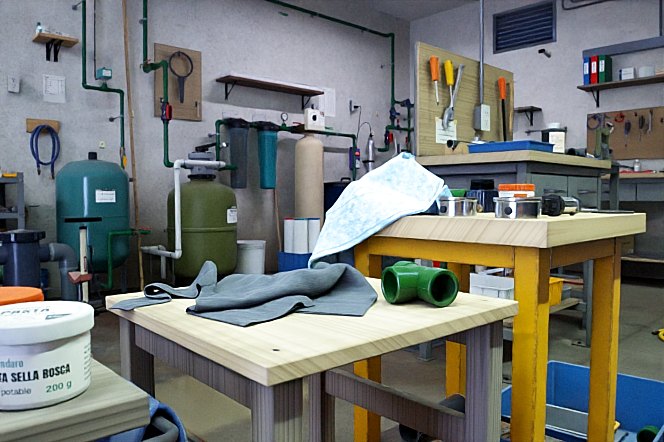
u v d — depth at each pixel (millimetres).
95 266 3269
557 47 4854
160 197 4095
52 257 2079
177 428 428
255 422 452
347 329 526
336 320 564
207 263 745
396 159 1024
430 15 5875
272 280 673
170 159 4141
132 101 3916
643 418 1482
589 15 4630
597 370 966
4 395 316
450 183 2146
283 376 424
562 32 4814
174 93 4125
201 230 3659
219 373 513
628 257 4035
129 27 3877
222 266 3748
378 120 5778
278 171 4871
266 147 4539
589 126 4656
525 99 5105
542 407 759
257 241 4467
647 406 1475
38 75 3468
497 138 2600
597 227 802
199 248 3668
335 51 5307
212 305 588
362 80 5587
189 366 562
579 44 4706
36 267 2022
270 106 4783
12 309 361
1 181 2886
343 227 944
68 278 2126
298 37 4977
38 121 3461
